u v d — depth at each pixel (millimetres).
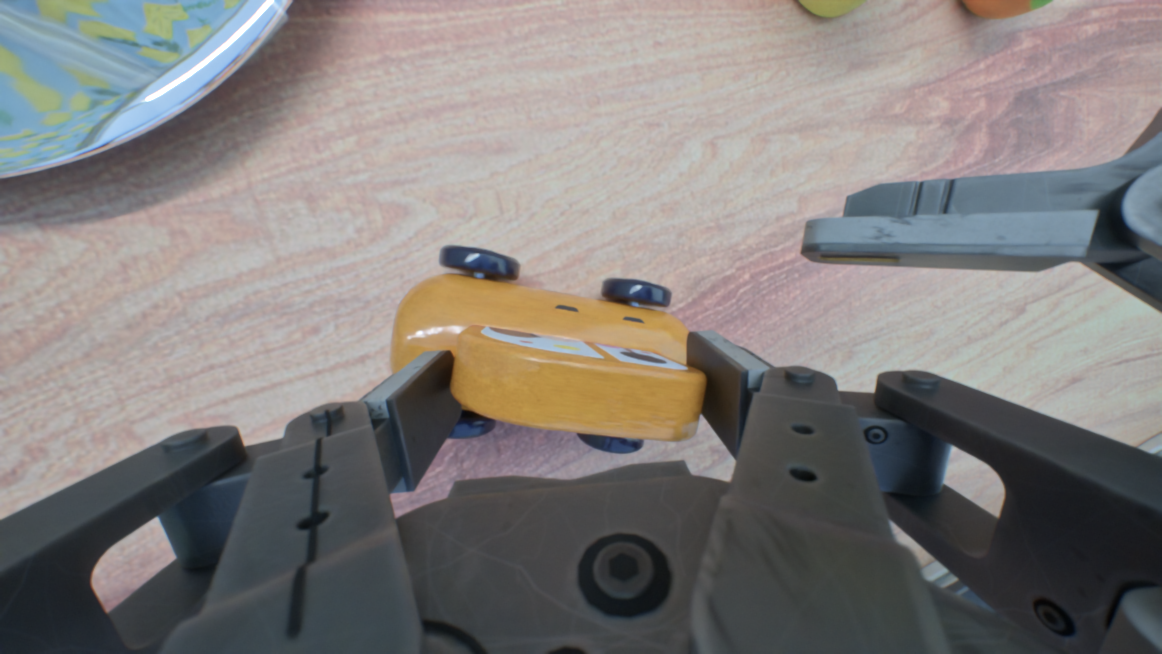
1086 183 54
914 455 62
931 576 216
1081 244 52
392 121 142
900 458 63
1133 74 214
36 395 129
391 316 149
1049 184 56
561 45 151
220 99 130
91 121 106
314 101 136
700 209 171
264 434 145
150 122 109
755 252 178
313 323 144
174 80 108
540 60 150
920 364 206
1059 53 202
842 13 167
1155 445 246
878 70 181
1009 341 218
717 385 90
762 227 178
